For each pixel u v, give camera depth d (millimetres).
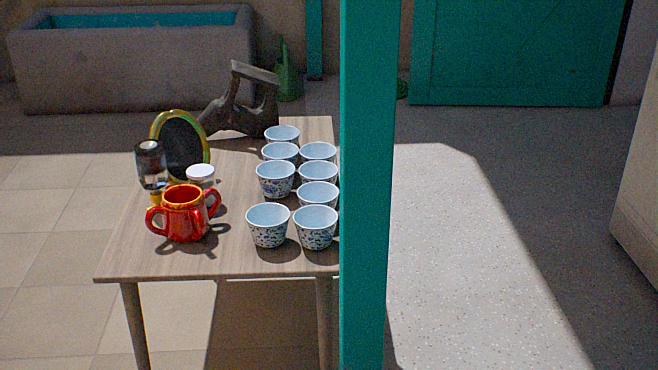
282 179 1422
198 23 3263
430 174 2520
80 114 3041
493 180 2477
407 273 1970
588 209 2292
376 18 890
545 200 2346
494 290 1898
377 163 1005
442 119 2983
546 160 2622
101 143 2768
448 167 2571
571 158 2637
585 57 2983
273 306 1838
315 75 3407
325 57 3485
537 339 1719
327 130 1798
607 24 2887
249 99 3064
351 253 1090
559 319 1788
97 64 2930
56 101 3005
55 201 2347
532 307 1832
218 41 2913
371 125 972
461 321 1781
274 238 1275
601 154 2668
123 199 2358
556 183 2456
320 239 1263
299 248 1303
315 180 1415
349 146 987
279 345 1701
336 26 3404
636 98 3122
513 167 2570
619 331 1745
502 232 2165
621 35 2956
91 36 2865
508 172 2533
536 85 3061
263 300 1861
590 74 3023
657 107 1808
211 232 1354
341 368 1237
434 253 2061
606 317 1795
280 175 1503
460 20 2920
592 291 1893
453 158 2639
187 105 3058
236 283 1929
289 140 1592
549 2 2857
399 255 2052
